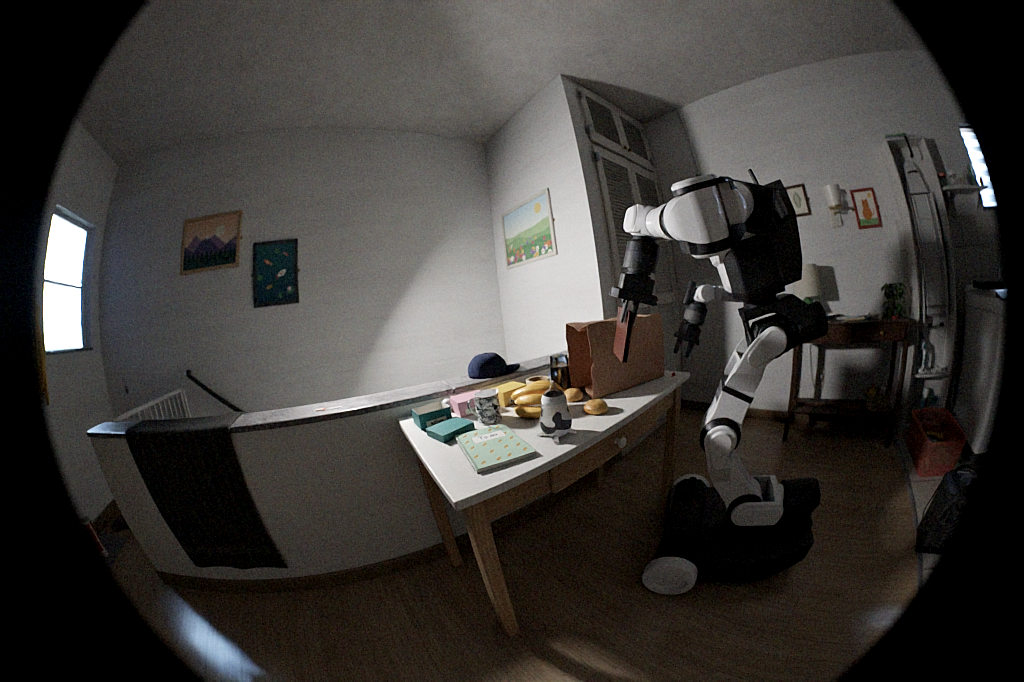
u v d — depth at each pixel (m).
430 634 0.487
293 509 0.621
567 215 1.674
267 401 1.338
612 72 1.449
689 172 1.881
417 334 2.019
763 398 1.557
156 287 0.786
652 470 1.412
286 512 0.601
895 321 0.541
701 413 1.977
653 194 2.018
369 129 1.773
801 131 1.002
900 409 0.514
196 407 0.968
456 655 0.407
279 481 0.615
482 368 1.130
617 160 1.721
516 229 2.123
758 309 0.613
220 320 1.160
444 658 0.388
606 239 1.599
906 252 0.499
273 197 1.378
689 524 0.733
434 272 2.113
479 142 2.362
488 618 0.585
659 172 2.113
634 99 1.751
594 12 0.913
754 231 0.495
